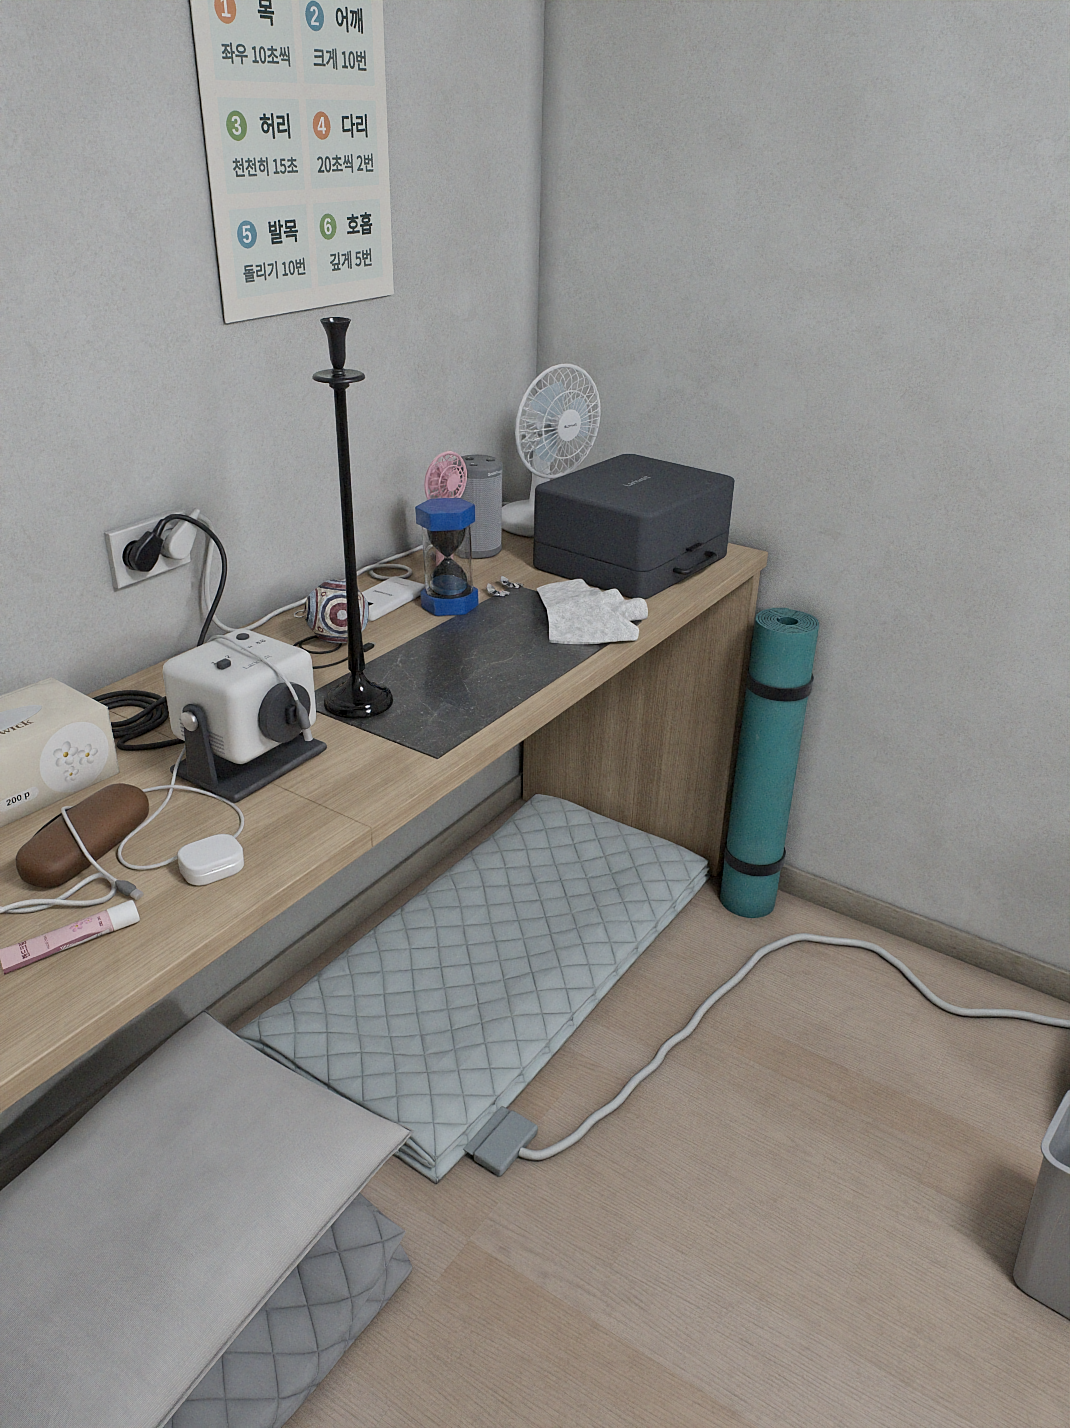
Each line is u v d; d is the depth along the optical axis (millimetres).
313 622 1546
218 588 1481
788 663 1903
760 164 1731
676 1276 1501
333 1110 1462
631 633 1625
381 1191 1608
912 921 2098
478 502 1851
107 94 1250
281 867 1129
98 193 1275
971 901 2021
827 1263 1522
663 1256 1526
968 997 1986
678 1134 1708
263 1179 1361
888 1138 1710
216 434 1516
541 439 1918
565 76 1853
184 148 1351
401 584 1754
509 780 2477
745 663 2060
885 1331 1439
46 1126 1621
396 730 1374
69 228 1258
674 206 1834
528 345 2062
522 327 2031
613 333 1986
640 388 1998
